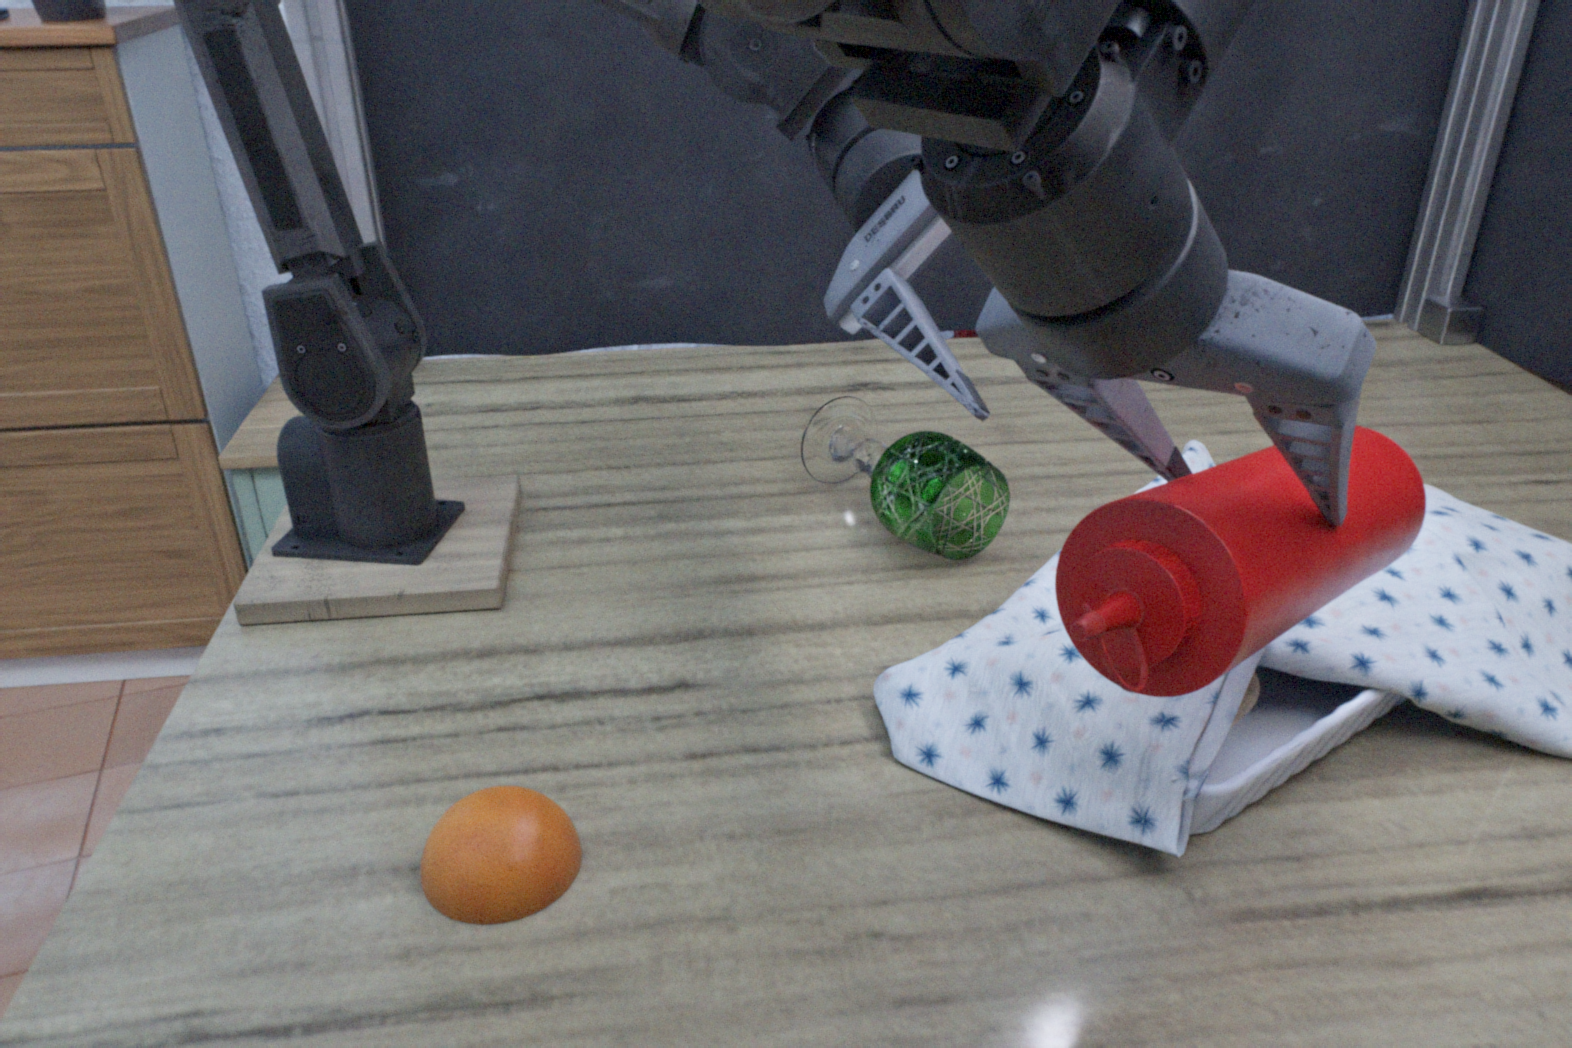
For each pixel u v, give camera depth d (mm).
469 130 1036
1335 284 1193
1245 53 1083
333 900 529
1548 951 500
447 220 1074
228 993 485
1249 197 1153
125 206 1669
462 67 1012
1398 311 1197
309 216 670
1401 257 1193
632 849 556
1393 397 1028
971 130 274
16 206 1657
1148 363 344
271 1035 468
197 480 1871
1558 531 818
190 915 522
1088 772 561
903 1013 475
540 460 928
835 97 644
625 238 1105
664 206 1096
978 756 594
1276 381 342
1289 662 589
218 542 1925
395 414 737
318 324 679
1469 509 740
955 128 277
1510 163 1092
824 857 550
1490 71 1061
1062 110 289
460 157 1048
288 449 748
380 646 704
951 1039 464
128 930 515
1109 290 317
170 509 1893
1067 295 319
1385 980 487
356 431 725
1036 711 588
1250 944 504
